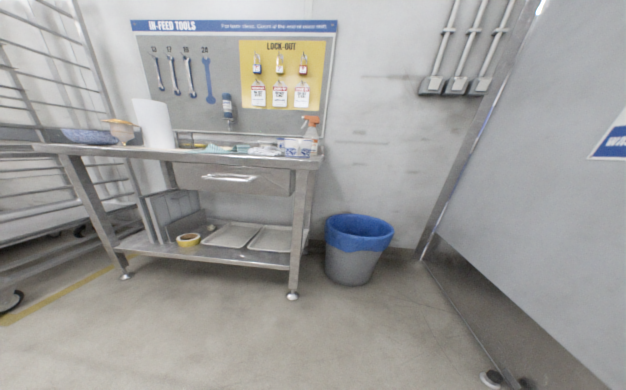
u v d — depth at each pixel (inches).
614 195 18.16
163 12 34.86
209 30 34.82
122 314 31.72
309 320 32.52
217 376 23.99
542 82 27.22
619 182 17.99
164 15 35.04
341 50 34.57
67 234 56.34
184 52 36.75
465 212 38.38
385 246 36.12
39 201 58.63
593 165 20.07
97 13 35.97
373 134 40.22
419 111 37.50
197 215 45.85
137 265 44.23
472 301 32.60
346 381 24.21
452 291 37.97
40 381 22.55
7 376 22.85
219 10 33.89
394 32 32.73
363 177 44.55
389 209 47.46
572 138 22.38
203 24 34.52
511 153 30.21
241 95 39.04
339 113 39.14
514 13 30.22
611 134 19.05
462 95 35.63
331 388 23.41
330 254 40.29
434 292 40.82
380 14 31.91
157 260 46.48
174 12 34.69
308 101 37.88
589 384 17.56
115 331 28.86
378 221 43.05
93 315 31.25
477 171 37.06
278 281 41.53
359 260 36.93
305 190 26.49
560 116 24.08
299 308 34.84
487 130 36.35
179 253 35.32
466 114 36.89
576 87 22.90
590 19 22.71
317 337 29.66
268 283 40.76
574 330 19.27
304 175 25.53
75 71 40.86
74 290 36.09
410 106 37.28
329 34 33.29
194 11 34.32
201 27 34.75
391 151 41.35
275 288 39.43
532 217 25.29
